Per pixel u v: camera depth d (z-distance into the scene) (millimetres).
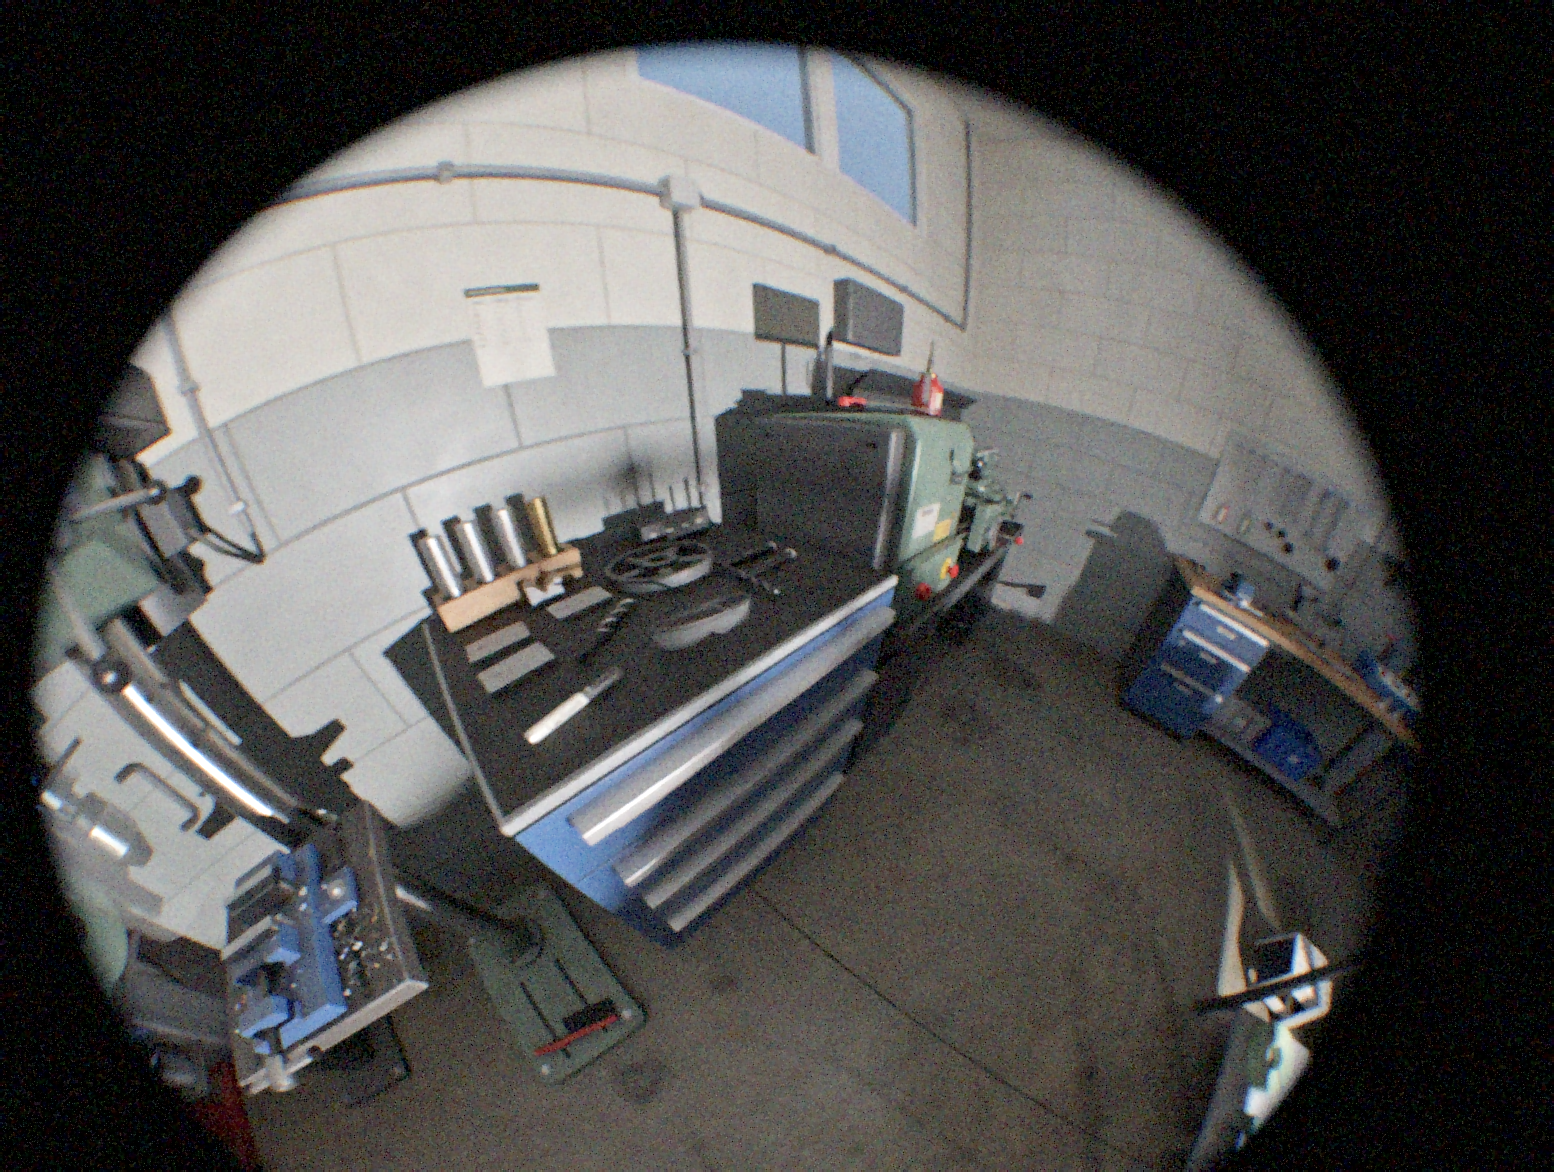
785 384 928
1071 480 1593
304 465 350
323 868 328
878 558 771
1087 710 1592
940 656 1981
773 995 890
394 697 677
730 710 465
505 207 266
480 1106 590
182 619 223
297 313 193
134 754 238
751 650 483
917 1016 790
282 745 509
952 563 986
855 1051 743
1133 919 822
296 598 442
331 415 338
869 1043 755
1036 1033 664
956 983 840
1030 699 1686
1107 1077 482
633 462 797
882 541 743
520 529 710
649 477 849
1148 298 613
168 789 127
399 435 442
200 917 375
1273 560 818
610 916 1086
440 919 643
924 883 1098
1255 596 983
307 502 385
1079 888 967
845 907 1073
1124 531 1499
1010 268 993
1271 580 868
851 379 1079
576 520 788
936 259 908
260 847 509
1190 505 1104
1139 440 1149
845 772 1394
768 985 913
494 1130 542
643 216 404
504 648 517
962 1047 694
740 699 478
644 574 663
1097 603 1854
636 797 378
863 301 538
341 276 199
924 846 1197
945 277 1009
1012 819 1221
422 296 311
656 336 627
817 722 648
